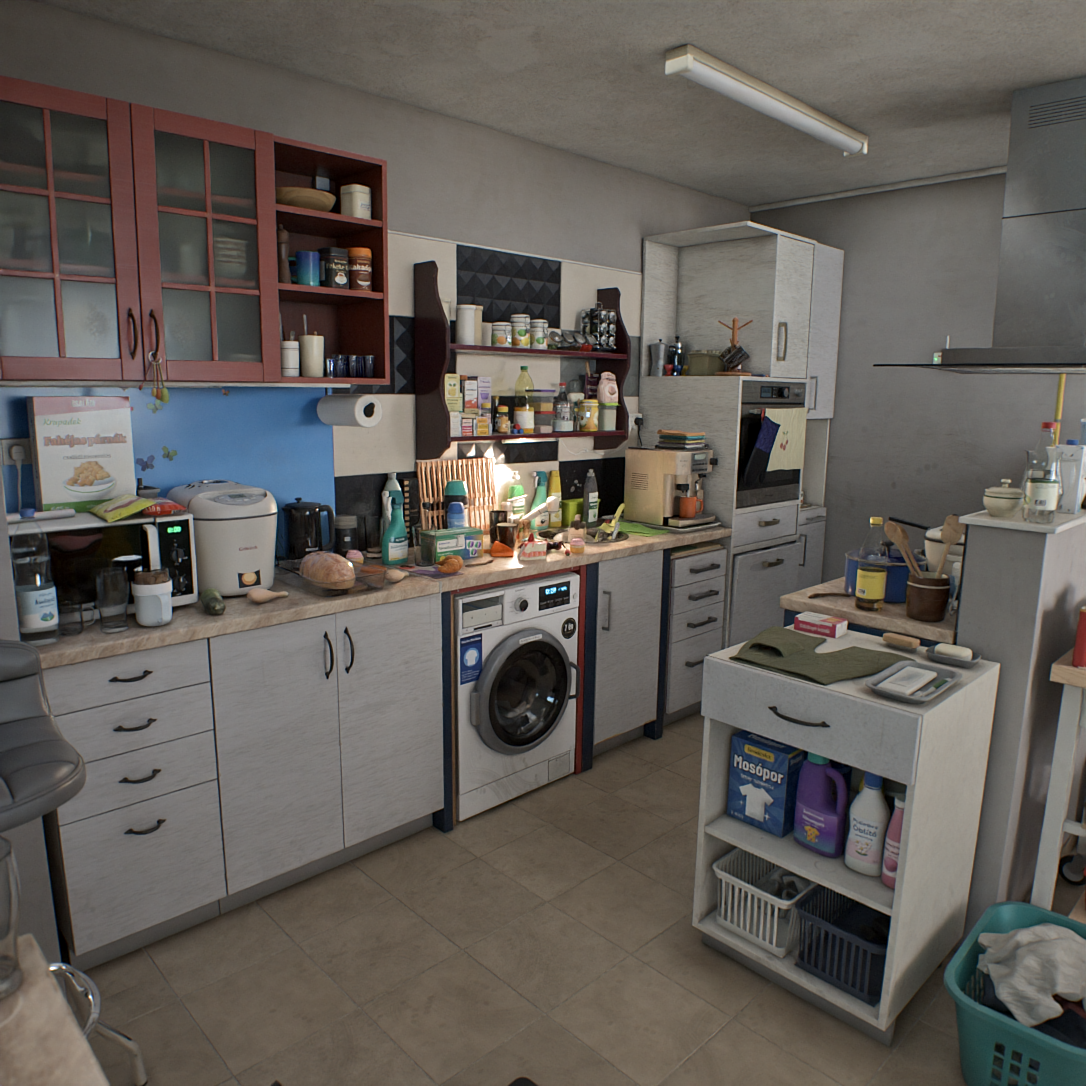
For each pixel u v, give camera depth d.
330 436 2.988
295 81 2.712
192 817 2.215
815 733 1.887
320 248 2.602
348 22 2.332
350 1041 1.923
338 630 2.457
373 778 2.622
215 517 2.346
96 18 2.279
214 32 2.389
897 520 2.924
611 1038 1.945
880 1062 1.866
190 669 2.157
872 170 3.797
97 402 2.268
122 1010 1.998
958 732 1.900
